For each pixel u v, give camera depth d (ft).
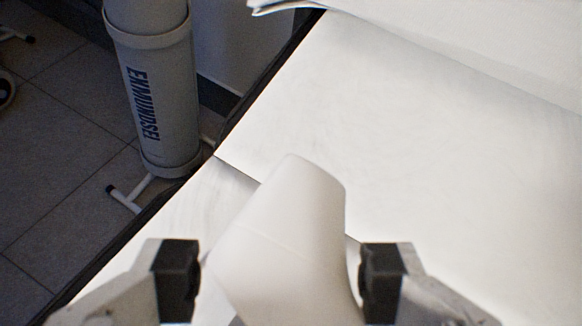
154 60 2.597
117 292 0.331
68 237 3.341
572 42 0.707
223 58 3.671
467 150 0.883
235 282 0.360
